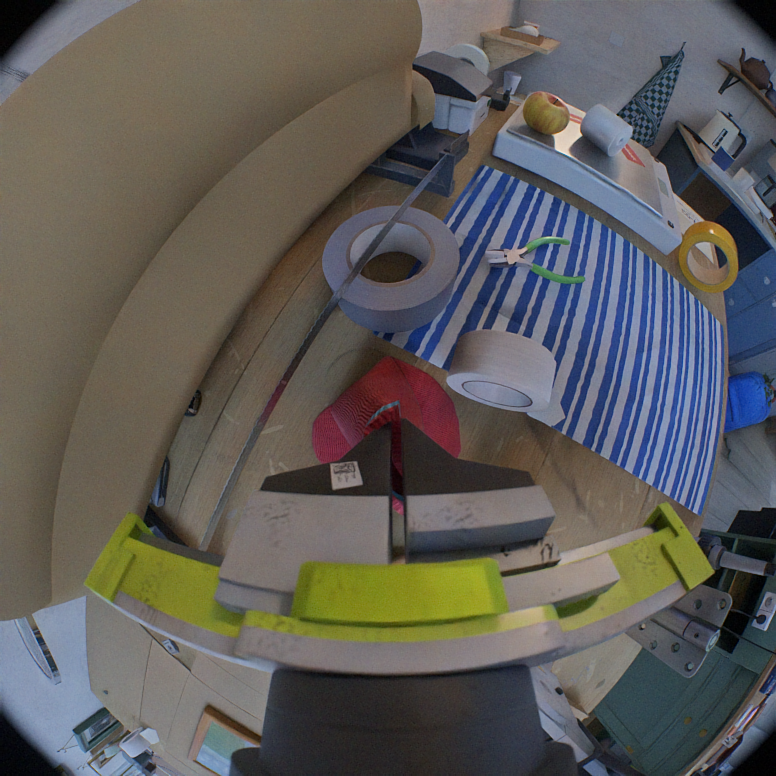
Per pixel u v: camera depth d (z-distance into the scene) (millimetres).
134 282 87
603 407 258
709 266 304
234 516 250
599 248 304
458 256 246
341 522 62
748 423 757
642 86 475
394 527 245
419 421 163
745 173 290
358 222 262
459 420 264
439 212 320
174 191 79
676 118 490
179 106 53
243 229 134
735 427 857
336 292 219
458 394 269
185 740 137
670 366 265
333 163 166
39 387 52
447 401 259
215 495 255
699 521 216
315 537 58
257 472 259
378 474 81
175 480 258
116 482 111
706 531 683
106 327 81
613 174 271
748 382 753
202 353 153
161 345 119
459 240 308
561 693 82
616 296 287
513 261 289
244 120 83
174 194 80
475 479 76
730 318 791
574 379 267
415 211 262
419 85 233
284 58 70
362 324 279
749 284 574
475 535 61
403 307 236
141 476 132
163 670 187
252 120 87
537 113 250
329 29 70
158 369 123
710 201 685
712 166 377
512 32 392
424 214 260
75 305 60
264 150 110
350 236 258
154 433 135
